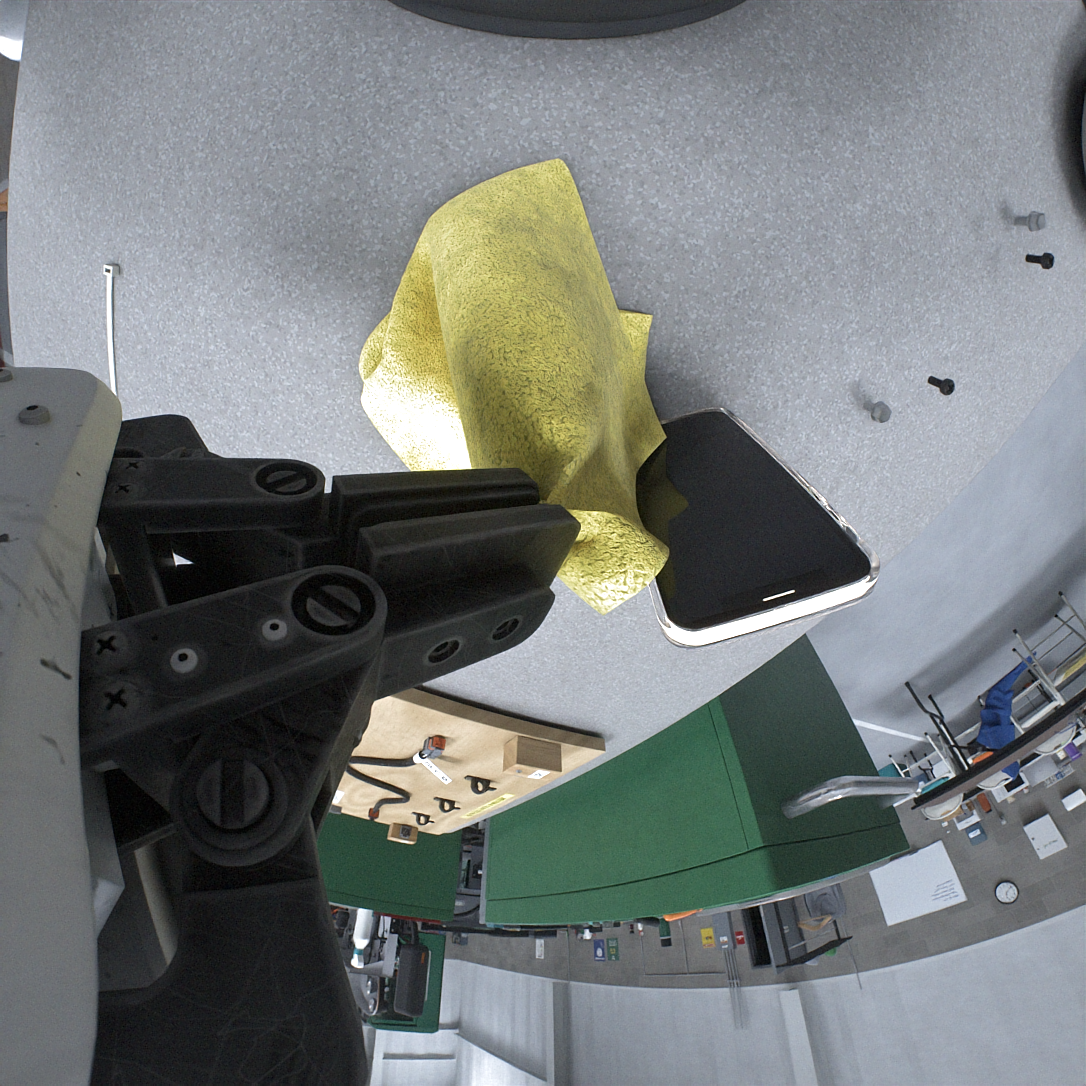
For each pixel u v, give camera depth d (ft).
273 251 0.515
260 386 0.656
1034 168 0.335
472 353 0.343
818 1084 6.775
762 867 0.954
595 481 0.378
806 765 1.446
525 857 2.003
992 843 8.608
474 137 0.441
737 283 0.570
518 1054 19.716
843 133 0.397
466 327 0.353
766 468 0.509
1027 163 0.335
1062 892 5.315
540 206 0.445
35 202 0.342
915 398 0.669
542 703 1.306
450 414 0.611
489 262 0.365
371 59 0.350
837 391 0.674
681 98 0.400
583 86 0.396
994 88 0.272
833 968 10.511
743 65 0.356
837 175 0.442
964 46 0.244
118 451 0.165
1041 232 0.406
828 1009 9.391
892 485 0.801
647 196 0.496
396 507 0.187
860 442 0.737
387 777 1.633
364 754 1.466
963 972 6.412
